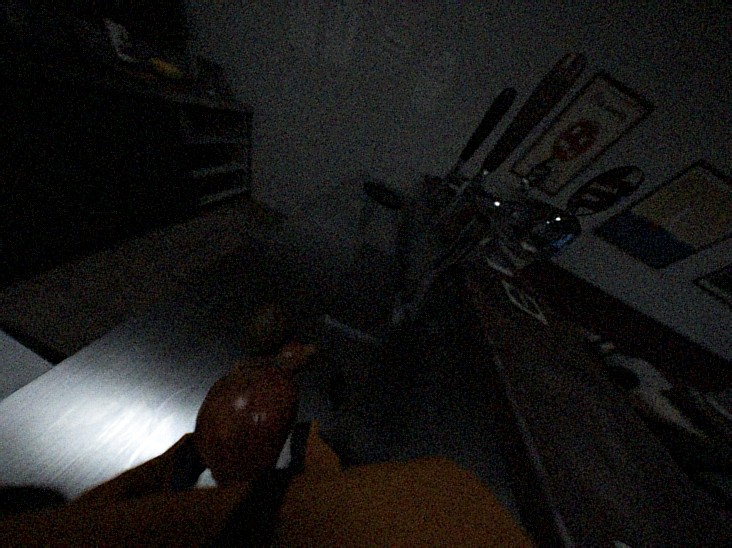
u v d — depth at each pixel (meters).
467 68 1.206
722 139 1.136
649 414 1.055
